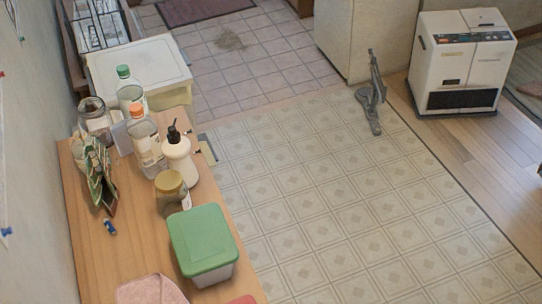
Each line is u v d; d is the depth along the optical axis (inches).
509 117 102.40
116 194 48.78
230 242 41.33
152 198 49.46
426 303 75.68
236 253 40.59
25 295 28.28
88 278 43.65
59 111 66.71
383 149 97.74
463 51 92.62
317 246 83.30
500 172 92.56
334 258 81.62
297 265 81.02
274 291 78.05
